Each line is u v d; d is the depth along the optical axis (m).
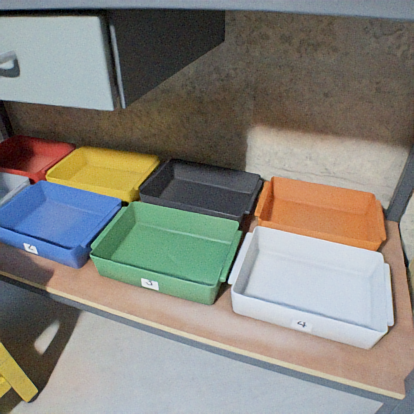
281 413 0.743
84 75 0.412
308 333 0.663
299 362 0.618
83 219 0.957
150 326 0.707
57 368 0.830
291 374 0.637
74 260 0.780
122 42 0.405
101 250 0.788
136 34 0.430
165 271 0.800
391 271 0.792
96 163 1.196
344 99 0.843
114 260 0.829
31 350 0.868
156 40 0.484
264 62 0.860
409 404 0.570
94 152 1.172
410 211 0.965
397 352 0.627
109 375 0.817
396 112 0.817
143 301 0.734
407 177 0.852
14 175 1.023
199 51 0.656
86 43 0.384
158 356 0.859
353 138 0.895
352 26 0.742
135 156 1.129
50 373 0.819
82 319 0.947
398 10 0.255
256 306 0.660
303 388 0.787
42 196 1.012
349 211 0.972
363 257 0.758
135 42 0.433
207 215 0.851
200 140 1.067
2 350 0.633
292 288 0.755
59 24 0.380
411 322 0.679
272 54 0.841
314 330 0.646
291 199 1.016
